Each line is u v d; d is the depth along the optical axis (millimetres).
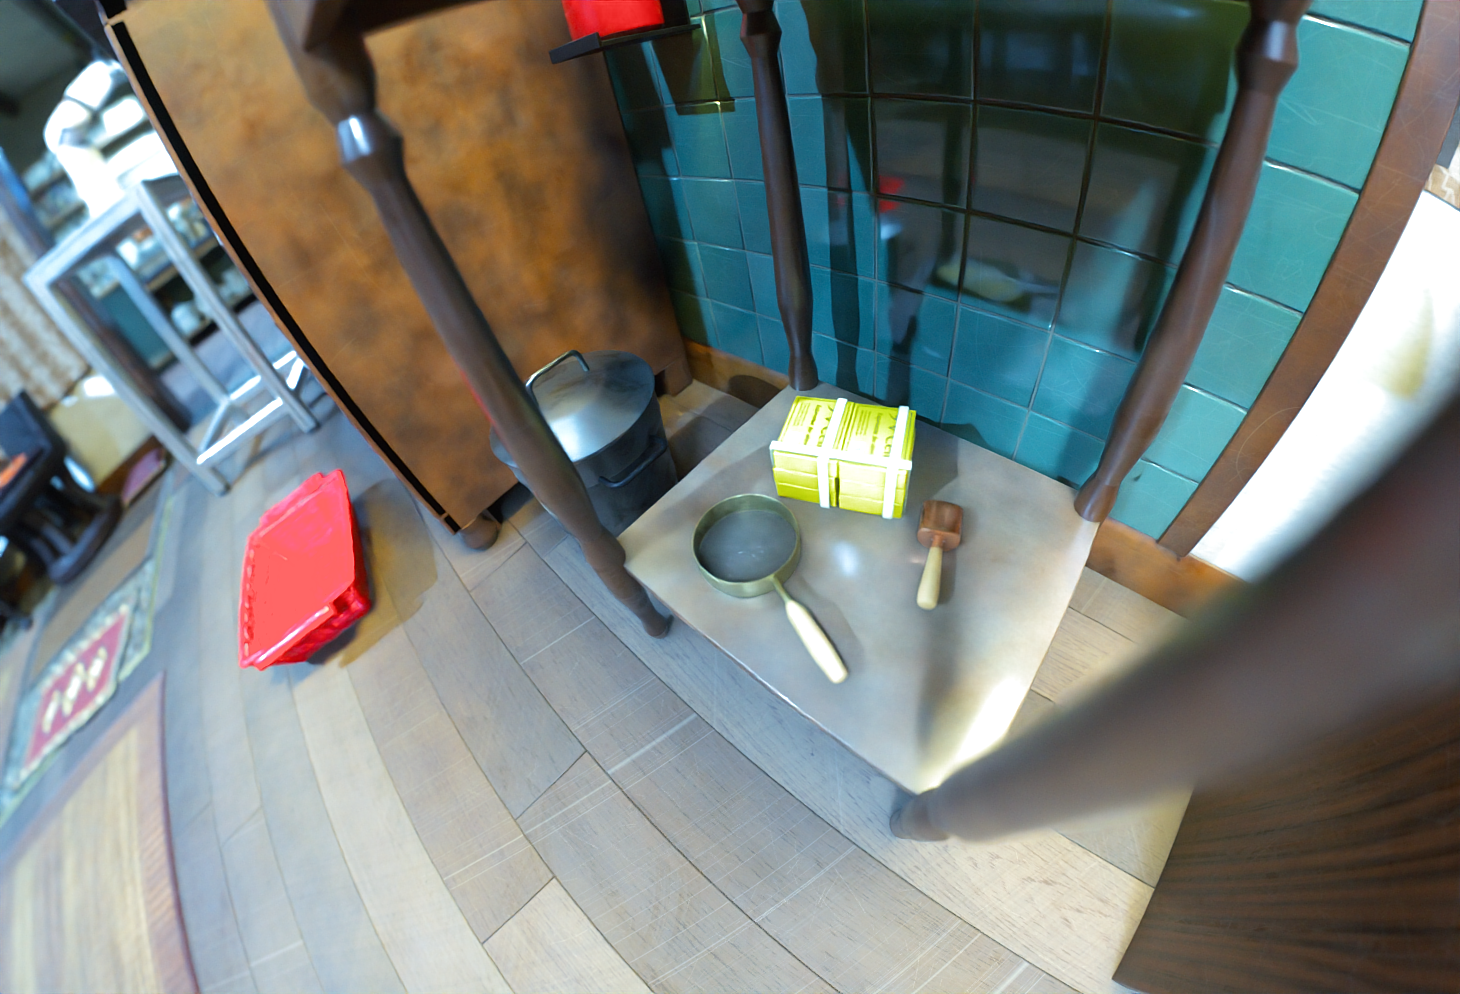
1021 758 115
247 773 498
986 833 152
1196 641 56
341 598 614
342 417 1180
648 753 507
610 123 599
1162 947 236
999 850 376
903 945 334
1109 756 75
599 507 584
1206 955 188
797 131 467
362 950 343
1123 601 521
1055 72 274
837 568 437
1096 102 270
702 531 476
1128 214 307
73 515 1030
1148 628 490
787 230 462
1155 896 294
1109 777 75
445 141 456
